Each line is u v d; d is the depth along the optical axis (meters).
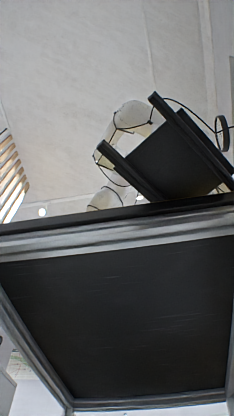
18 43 2.022
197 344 0.838
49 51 2.058
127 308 0.750
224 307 0.745
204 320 0.775
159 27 1.959
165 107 0.514
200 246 0.636
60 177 2.624
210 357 0.879
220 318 0.770
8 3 1.868
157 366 0.908
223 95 1.963
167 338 0.821
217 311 0.754
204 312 0.756
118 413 2.606
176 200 0.608
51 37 2.004
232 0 1.375
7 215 2.182
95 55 2.075
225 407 2.469
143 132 0.780
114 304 0.742
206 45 1.992
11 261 0.672
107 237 0.575
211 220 0.550
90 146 2.465
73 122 2.356
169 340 0.826
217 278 0.688
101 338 0.826
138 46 2.036
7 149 2.307
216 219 0.549
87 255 0.656
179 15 1.909
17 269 0.686
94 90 2.217
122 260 0.661
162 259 0.658
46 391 2.899
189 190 0.625
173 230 0.564
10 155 2.515
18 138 2.431
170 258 0.656
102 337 0.823
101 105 2.279
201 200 0.592
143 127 0.767
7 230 0.626
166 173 0.605
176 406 0.996
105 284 0.704
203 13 1.873
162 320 0.775
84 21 1.945
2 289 0.720
